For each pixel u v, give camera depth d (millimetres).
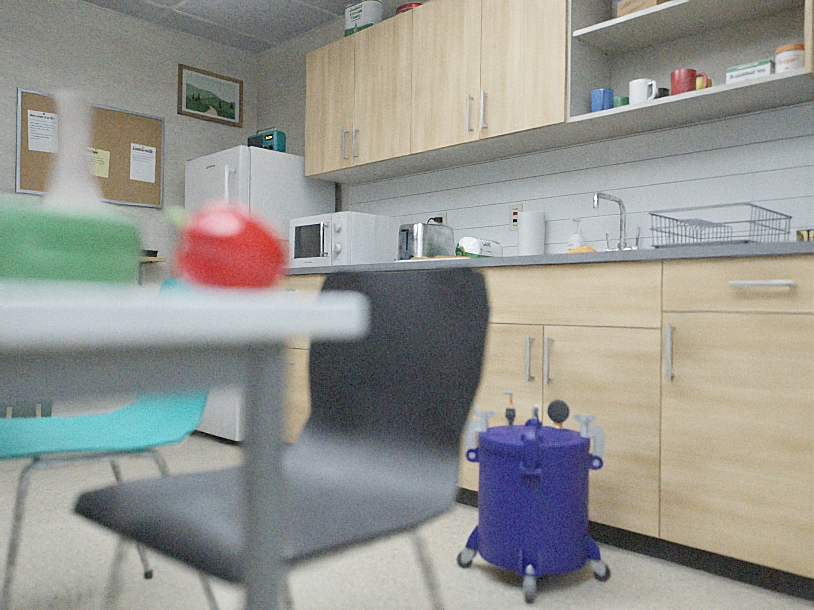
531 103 2617
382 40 3225
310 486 1108
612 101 2487
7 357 457
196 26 4116
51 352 476
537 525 1747
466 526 2295
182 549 810
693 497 1889
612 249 2634
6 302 403
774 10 2289
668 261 1949
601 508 2088
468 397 1067
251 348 589
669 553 1996
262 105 4550
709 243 2000
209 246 577
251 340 588
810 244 1675
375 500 1031
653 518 1970
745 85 2083
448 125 2920
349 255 3213
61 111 828
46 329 418
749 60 2360
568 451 1758
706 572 1920
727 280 1833
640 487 1999
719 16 2341
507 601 1713
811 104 2226
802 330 1703
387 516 951
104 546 2063
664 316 1955
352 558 1991
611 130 2624
